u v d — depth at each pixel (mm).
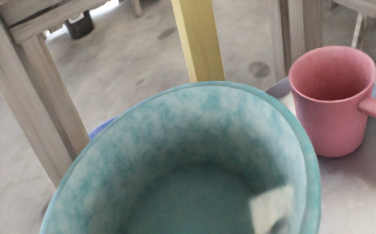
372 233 429
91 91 2259
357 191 477
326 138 510
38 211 1558
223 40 2191
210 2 829
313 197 325
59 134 550
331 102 464
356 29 1445
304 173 348
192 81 966
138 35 2705
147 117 545
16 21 470
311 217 310
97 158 506
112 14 3299
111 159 522
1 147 2097
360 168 503
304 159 361
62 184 460
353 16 1908
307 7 632
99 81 2330
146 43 2543
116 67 2406
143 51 2457
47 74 677
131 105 1971
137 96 2023
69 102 727
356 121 488
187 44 862
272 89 670
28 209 1591
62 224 430
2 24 456
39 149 544
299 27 661
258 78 1767
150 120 546
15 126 2241
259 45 2004
